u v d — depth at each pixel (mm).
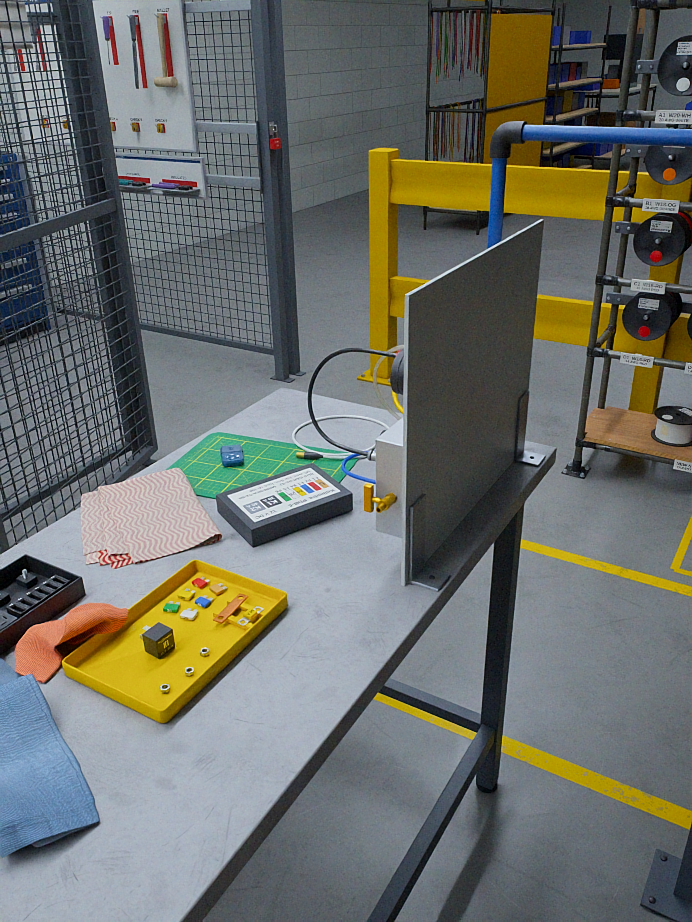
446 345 1016
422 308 929
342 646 975
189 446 1468
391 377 964
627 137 1067
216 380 4027
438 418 1047
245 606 1032
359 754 1902
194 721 872
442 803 1539
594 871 1623
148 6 3548
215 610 1026
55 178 5452
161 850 734
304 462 1395
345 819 1744
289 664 949
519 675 2124
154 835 748
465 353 1078
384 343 3880
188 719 875
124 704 891
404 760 1883
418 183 3495
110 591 1084
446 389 1049
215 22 6414
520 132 1131
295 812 1763
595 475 3073
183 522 1217
